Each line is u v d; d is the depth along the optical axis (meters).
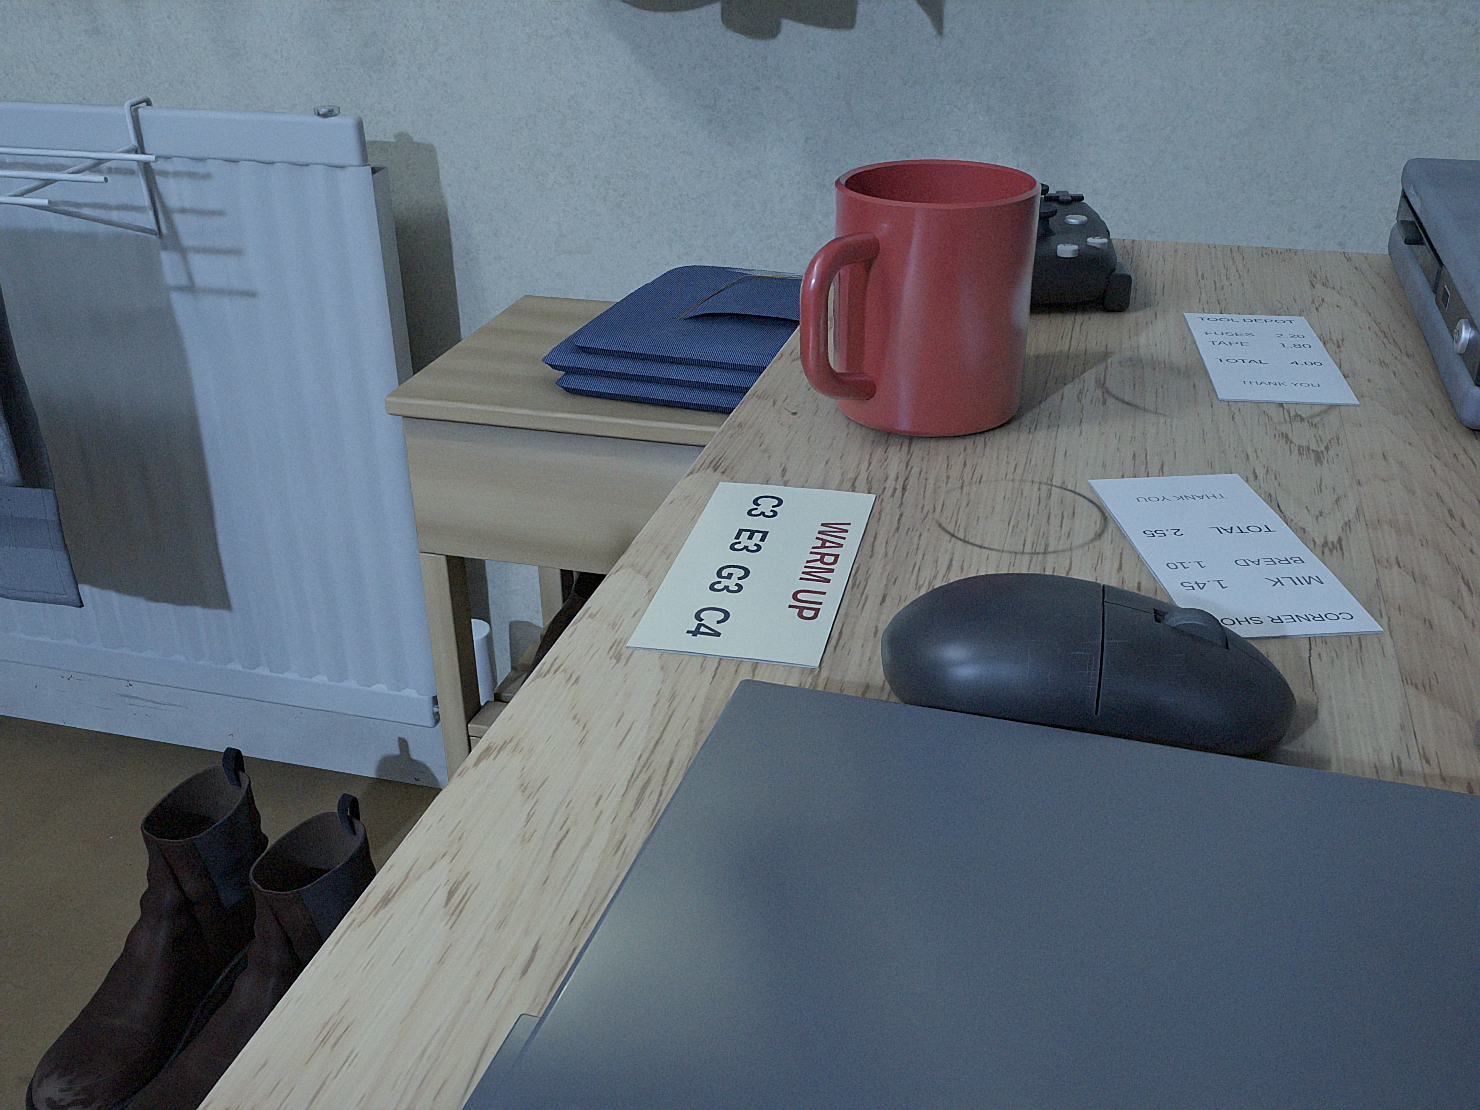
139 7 1.307
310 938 1.215
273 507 1.385
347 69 1.280
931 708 0.377
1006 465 0.565
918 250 0.551
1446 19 1.034
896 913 0.307
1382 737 0.398
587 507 1.085
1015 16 1.111
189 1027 1.279
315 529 1.384
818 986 0.288
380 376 1.285
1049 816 0.335
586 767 0.390
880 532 0.514
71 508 1.456
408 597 1.389
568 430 1.041
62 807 1.599
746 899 0.311
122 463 1.412
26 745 1.707
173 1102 1.159
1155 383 0.643
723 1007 0.283
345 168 1.206
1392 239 0.791
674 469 1.050
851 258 0.549
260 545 1.413
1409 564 0.488
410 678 1.443
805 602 0.468
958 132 1.161
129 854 1.525
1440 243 0.660
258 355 1.314
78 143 1.261
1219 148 1.113
